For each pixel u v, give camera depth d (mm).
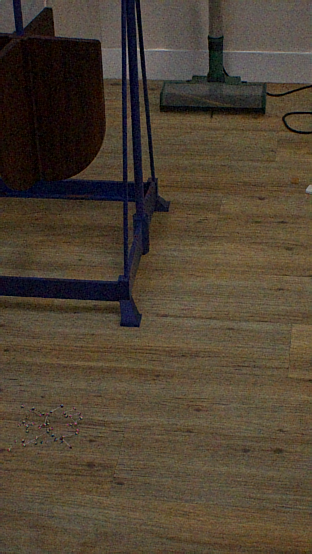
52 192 2357
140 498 1655
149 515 1626
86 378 1896
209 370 1901
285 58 2838
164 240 2256
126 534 1597
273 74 2865
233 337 1976
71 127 2045
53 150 2082
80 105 2016
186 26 2840
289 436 1755
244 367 1904
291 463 1705
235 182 2445
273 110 2740
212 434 1766
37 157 2086
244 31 2825
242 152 2562
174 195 2408
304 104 2762
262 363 1912
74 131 2048
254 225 2291
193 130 2666
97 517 1626
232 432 1768
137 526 1609
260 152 2558
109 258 2208
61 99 2020
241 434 1764
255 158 2535
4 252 2242
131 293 2035
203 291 2099
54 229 2309
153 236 2271
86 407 1833
